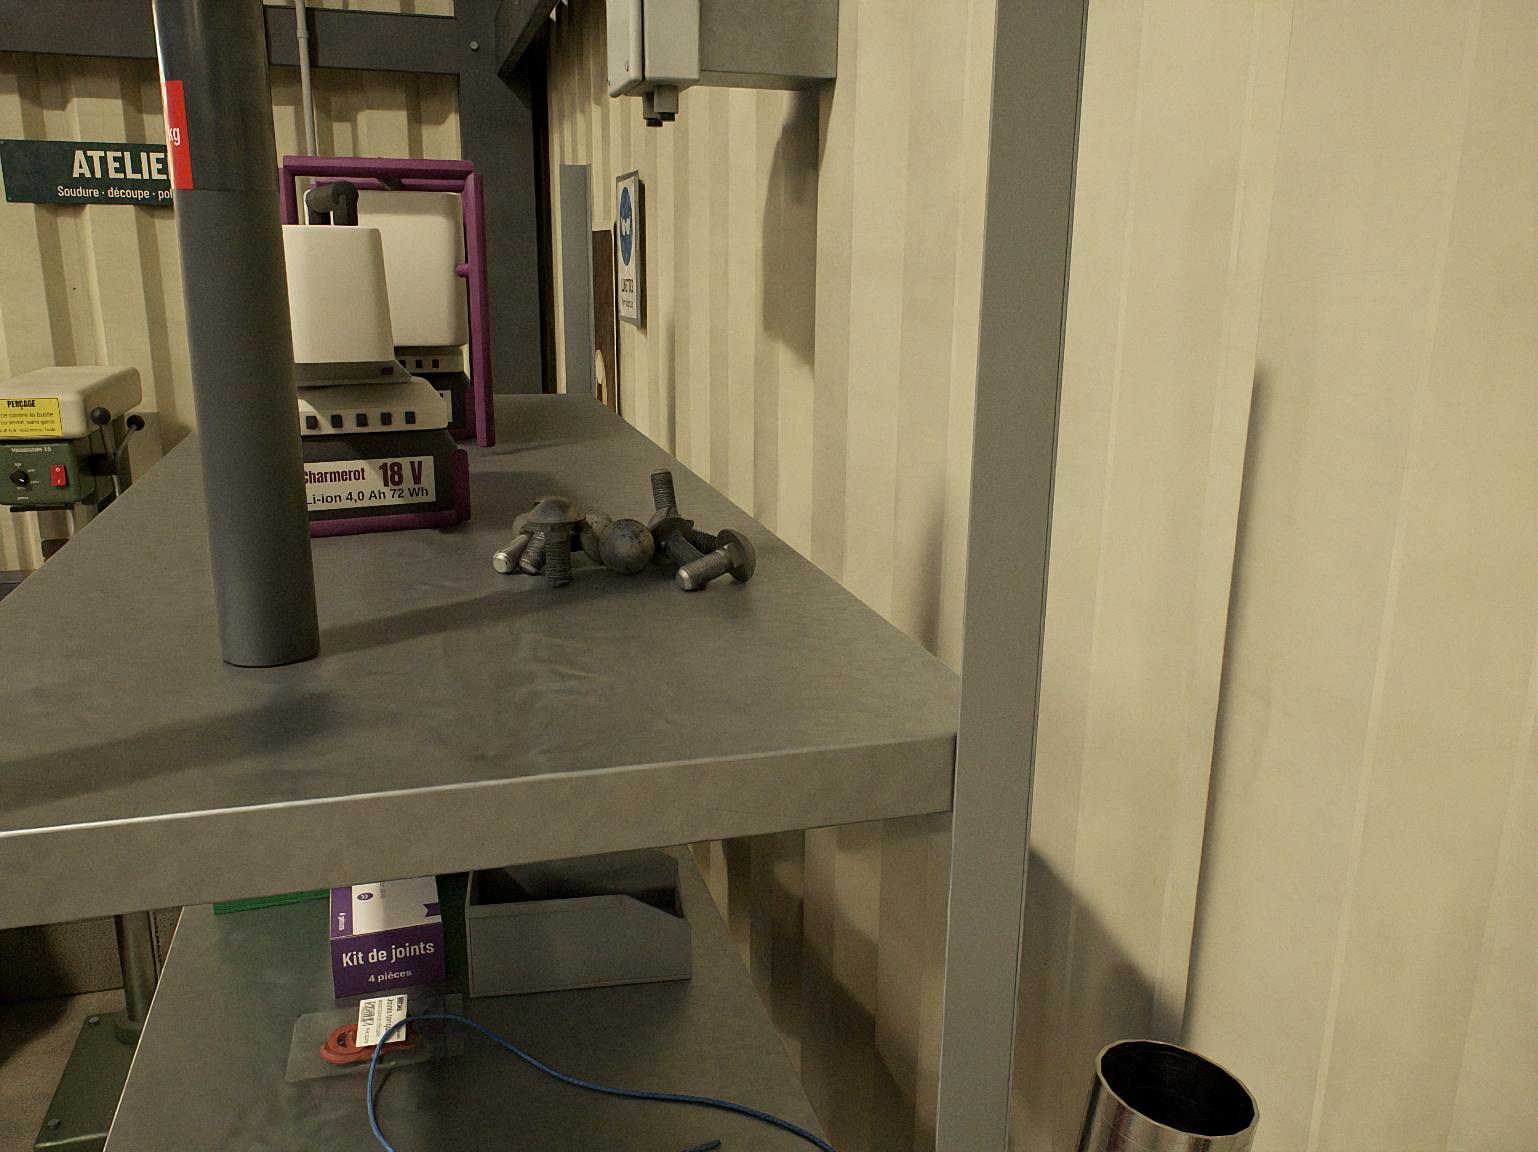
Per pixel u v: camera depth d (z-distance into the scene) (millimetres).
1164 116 594
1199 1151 368
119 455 2416
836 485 1058
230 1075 825
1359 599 476
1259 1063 552
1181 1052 414
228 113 482
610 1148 762
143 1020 2793
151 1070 829
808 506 1221
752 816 458
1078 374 665
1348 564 481
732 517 854
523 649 566
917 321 870
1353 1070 508
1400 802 477
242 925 1007
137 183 2746
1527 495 436
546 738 464
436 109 2921
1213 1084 408
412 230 1048
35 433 2222
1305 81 487
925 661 557
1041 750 732
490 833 430
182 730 467
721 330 1410
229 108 482
